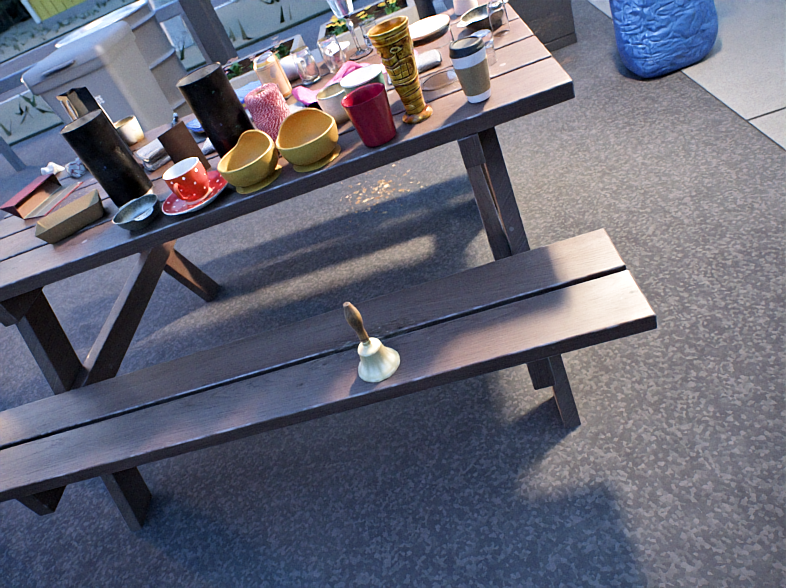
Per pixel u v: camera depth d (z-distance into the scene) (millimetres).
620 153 2056
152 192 1353
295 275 2233
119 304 1710
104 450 1176
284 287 2198
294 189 1123
